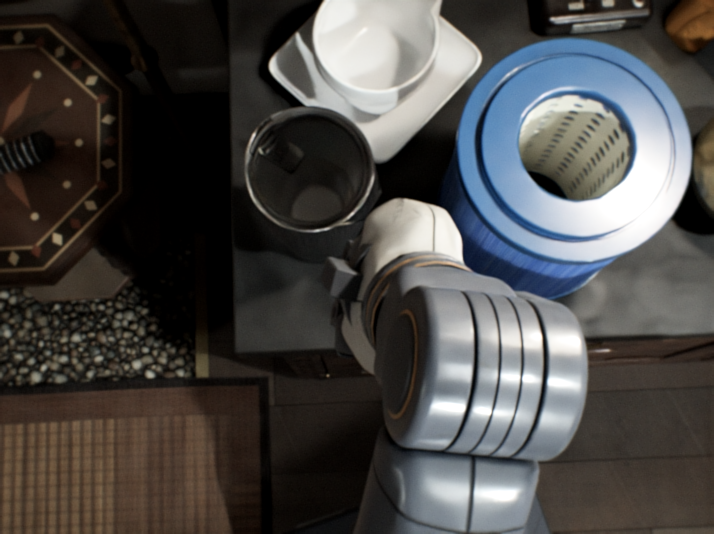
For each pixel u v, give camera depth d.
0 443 1.810
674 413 1.814
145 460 1.801
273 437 1.812
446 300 0.362
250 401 1.820
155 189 1.731
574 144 0.852
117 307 1.867
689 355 1.589
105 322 1.859
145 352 1.849
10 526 1.781
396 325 0.380
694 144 0.977
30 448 1.807
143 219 1.721
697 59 0.994
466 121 0.745
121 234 1.716
